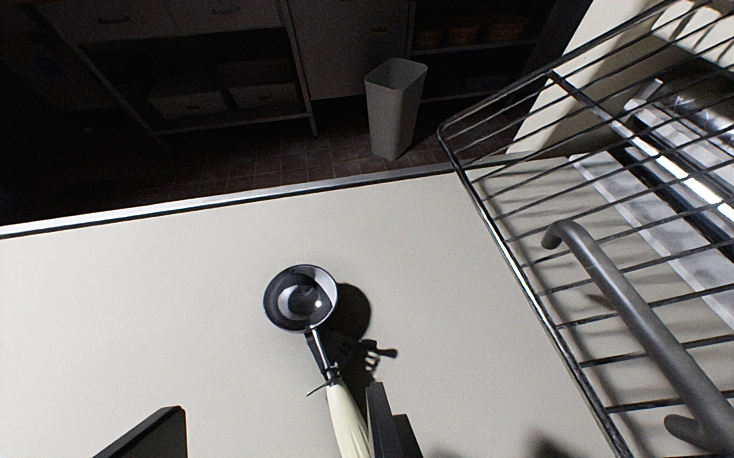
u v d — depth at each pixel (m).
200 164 1.741
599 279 0.123
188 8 1.129
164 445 0.074
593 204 0.303
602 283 0.122
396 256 0.268
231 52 1.657
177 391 0.203
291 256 0.270
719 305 0.235
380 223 0.293
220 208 0.310
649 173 0.328
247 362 0.213
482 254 0.267
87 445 0.185
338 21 1.270
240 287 0.251
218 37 1.747
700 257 0.262
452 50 1.506
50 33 1.468
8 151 1.608
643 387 0.198
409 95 1.359
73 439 0.187
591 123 0.333
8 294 0.252
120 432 0.189
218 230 0.291
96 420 0.193
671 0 0.198
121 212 0.304
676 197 0.304
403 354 0.215
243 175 1.672
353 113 2.059
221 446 0.183
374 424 0.067
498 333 0.223
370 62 1.461
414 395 0.198
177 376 0.209
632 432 0.183
